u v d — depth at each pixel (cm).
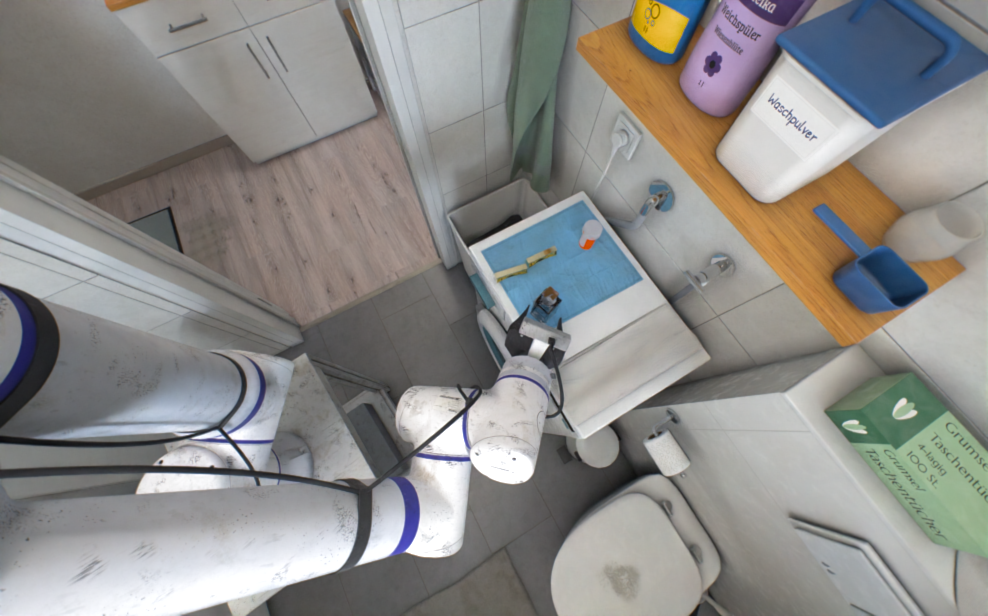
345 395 169.8
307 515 37.1
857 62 34.3
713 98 50.2
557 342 61.2
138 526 27.5
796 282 44.5
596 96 89.9
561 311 94.1
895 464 50.5
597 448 138.2
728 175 49.1
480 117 112.0
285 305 184.6
